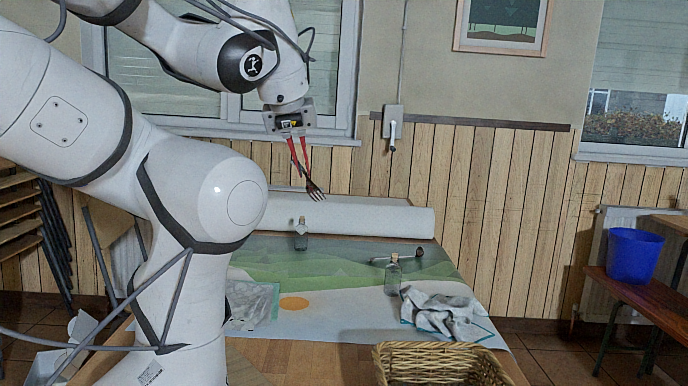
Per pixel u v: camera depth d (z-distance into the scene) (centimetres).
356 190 230.8
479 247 238.6
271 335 89.0
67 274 238.5
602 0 212.5
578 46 216.9
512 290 243.9
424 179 230.0
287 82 75.5
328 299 105.9
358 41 224.2
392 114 217.6
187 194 46.4
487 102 222.1
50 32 212.2
